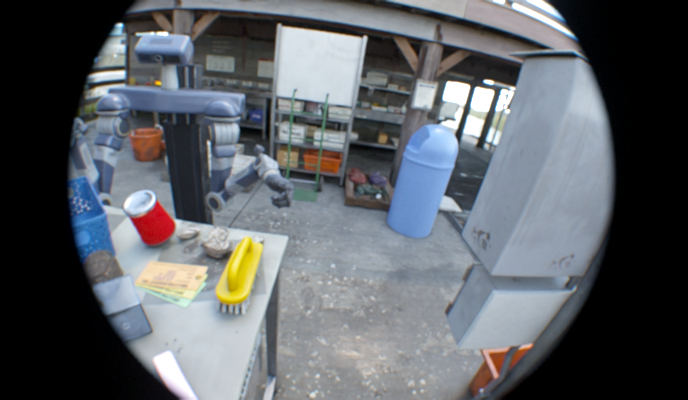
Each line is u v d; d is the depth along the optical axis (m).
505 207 0.399
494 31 2.758
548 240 0.379
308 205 2.545
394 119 4.521
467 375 1.095
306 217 2.322
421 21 2.527
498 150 0.437
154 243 0.509
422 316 1.445
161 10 2.629
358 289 1.591
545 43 2.342
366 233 2.222
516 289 0.445
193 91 0.831
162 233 0.511
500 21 2.283
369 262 1.859
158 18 2.559
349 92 2.692
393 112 4.771
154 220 0.483
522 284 0.460
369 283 1.655
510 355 0.541
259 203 2.432
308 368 1.066
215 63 4.742
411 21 2.530
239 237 0.622
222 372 0.318
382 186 3.308
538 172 0.335
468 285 0.517
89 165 0.658
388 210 2.676
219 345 0.356
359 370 1.090
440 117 10.993
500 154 0.430
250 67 4.794
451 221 2.708
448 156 1.969
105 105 0.707
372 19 2.527
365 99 5.059
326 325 1.306
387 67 4.810
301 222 2.230
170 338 0.345
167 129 0.957
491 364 0.910
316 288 1.546
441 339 1.298
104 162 0.726
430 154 1.968
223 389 0.294
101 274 0.352
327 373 1.056
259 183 2.860
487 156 6.665
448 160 1.987
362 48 2.481
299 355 1.120
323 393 0.966
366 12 2.499
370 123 5.257
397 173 3.289
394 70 4.828
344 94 2.700
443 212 2.883
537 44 2.468
